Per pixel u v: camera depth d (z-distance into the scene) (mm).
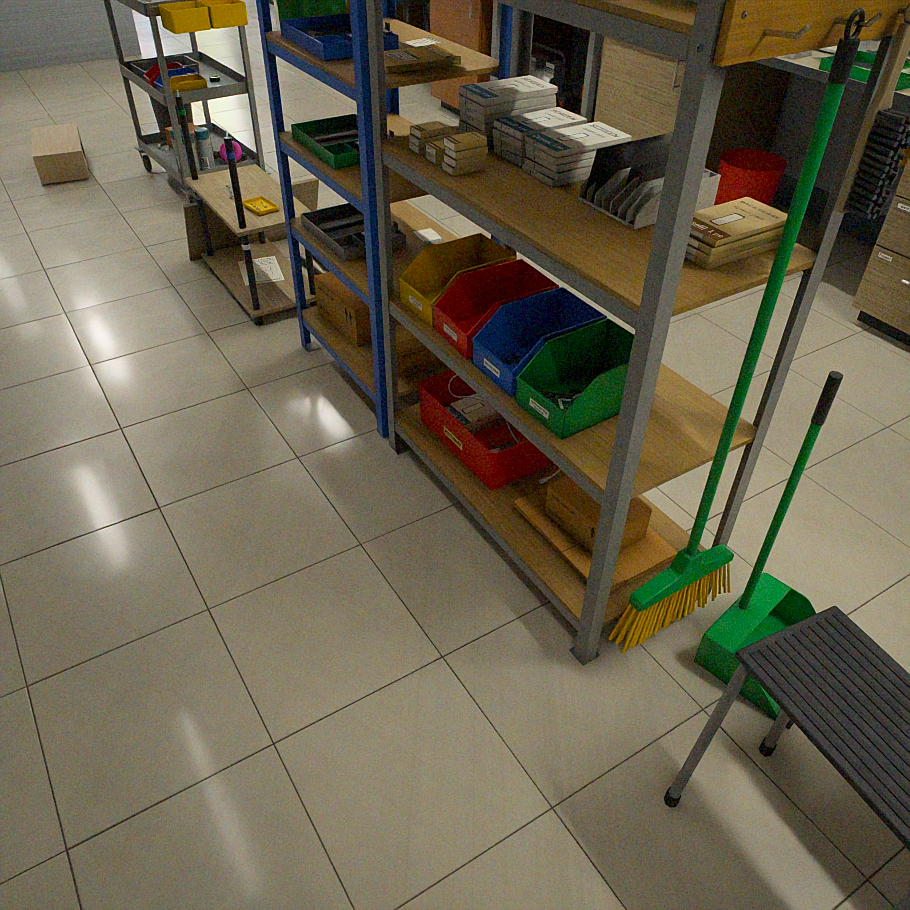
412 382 2306
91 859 1404
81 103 4780
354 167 2038
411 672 1712
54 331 2768
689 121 976
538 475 2027
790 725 1620
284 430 2352
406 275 1910
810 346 2742
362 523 2057
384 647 1759
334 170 2020
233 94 3391
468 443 1981
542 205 1463
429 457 2080
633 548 1801
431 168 1601
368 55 1653
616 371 1512
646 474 1460
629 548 1801
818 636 1257
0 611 1824
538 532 1871
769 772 1542
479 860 1410
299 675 1701
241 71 5357
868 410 2459
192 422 2377
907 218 2542
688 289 1219
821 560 1973
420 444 2118
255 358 2648
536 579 1784
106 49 5539
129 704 1643
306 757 1557
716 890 1374
